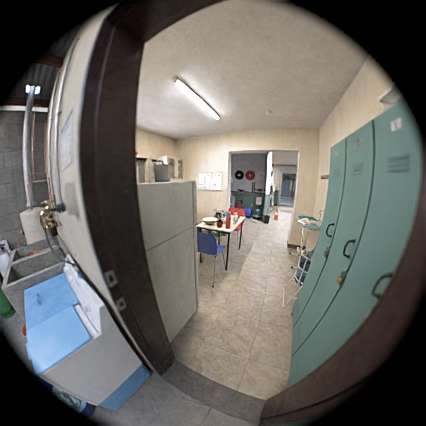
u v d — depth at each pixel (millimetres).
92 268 486
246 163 5447
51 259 891
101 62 229
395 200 229
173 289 978
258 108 1746
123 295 467
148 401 490
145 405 455
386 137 232
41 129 1019
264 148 2655
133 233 487
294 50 582
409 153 146
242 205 5699
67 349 281
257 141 2682
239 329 1170
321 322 558
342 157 617
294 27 366
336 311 459
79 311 489
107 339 437
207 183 3513
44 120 1010
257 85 1195
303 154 2302
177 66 932
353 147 478
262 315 1312
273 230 4028
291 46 551
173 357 844
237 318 1308
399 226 208
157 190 736
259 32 495
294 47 551
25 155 823
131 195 459
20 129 758
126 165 419
